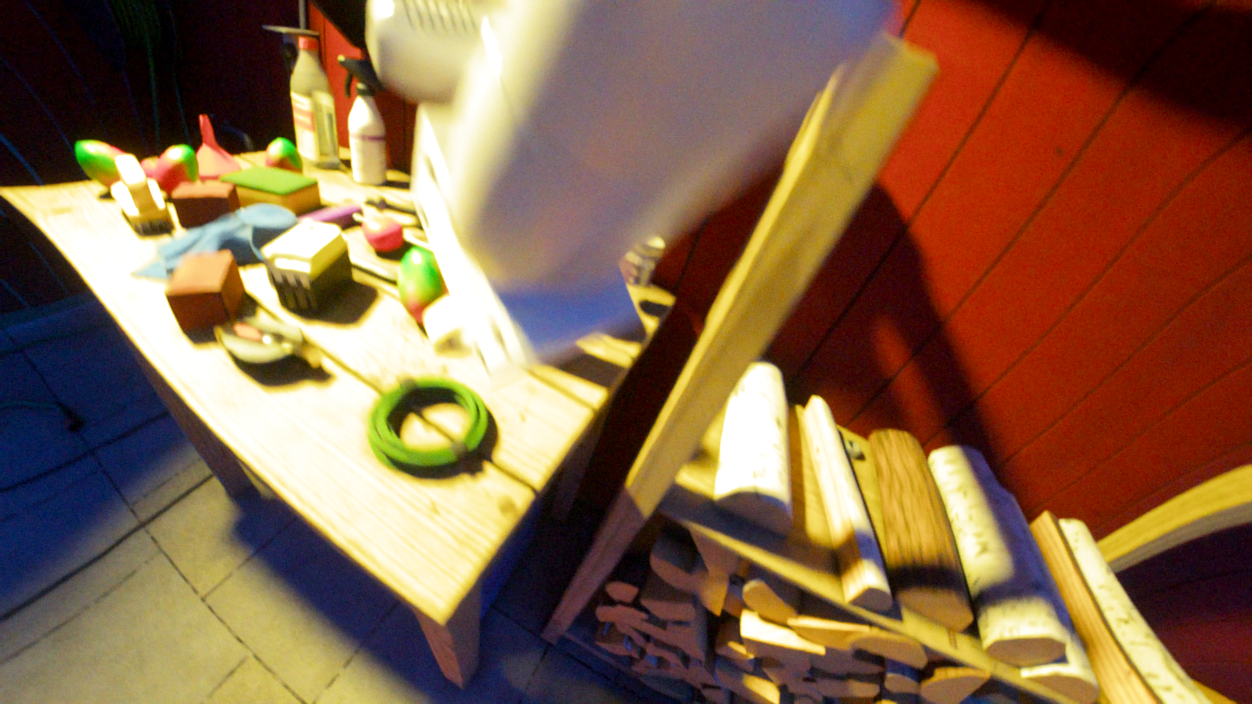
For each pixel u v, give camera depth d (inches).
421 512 10.65
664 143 2.56
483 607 33.14
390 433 11.55
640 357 32.37
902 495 19.89
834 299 23.66
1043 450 22.30
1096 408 19.62
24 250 36.53
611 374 18.28
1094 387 19.19
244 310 14.31
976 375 22.13
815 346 25.72
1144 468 19.57
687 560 20.41
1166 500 19.66
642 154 2.68
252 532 33.68
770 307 10.07
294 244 14.21
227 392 11.34
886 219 20.26
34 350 36.71
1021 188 16.73
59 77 33.61
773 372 25.29
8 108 31.98
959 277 20.04
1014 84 14.80
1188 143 12.51
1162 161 13.21
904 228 20.50
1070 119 14.35
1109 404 19.14
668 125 2.41
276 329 12.84
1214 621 21.89
